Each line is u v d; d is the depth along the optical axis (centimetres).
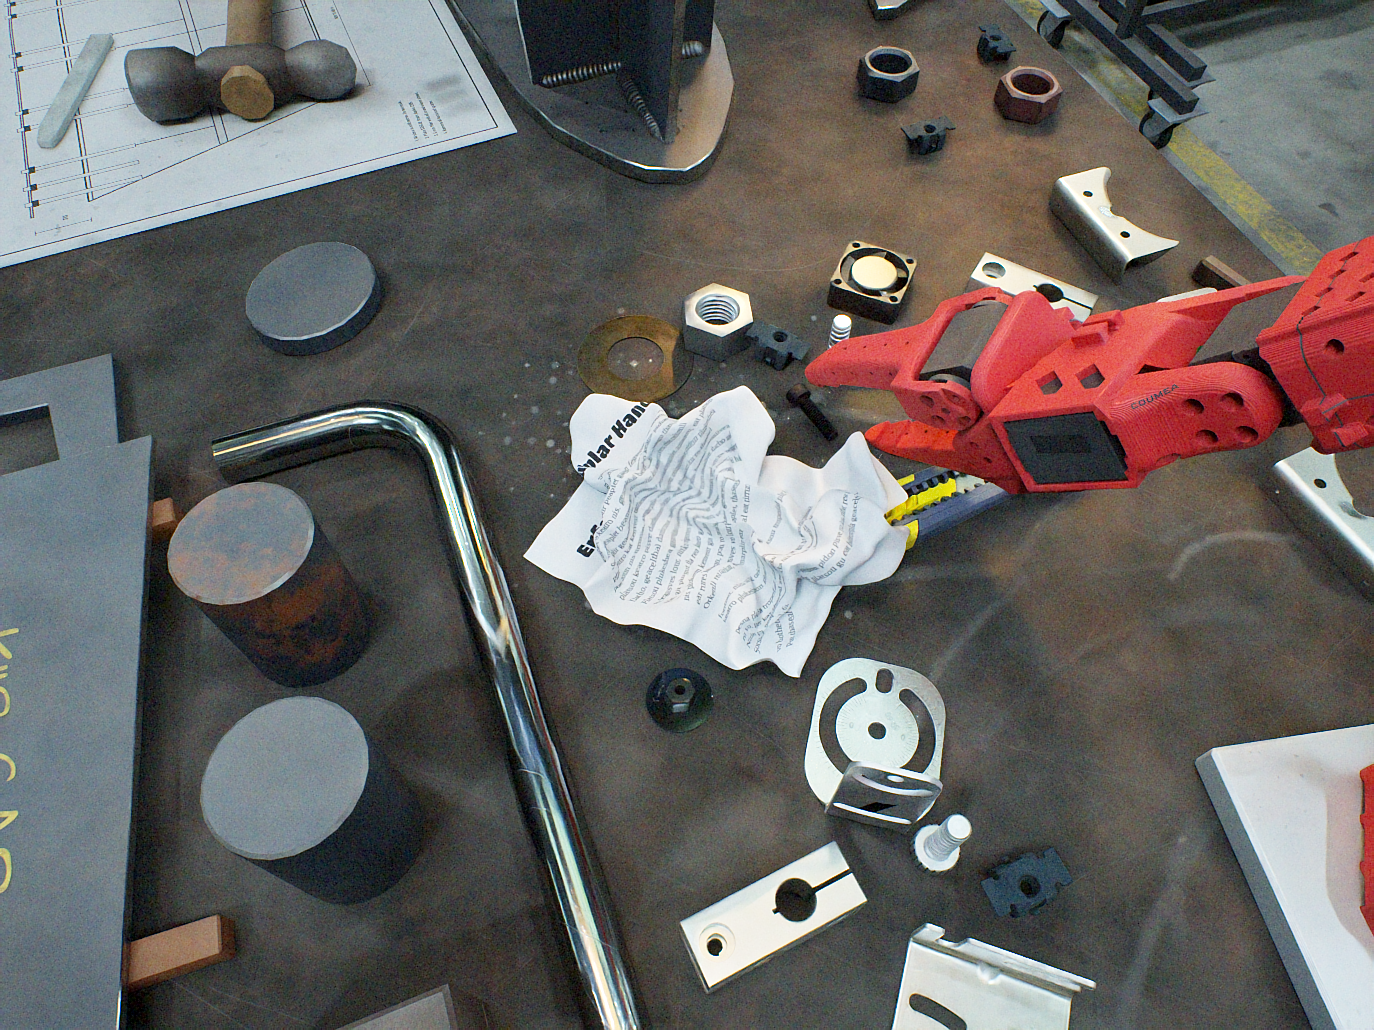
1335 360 21.1
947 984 28.9
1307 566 37.2
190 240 46.6
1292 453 40.2
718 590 35.1
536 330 43.6
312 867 25.6
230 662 34.6
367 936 29.6
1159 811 32.0
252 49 49.9
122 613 33.7
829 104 53.1
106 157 49.9
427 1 58.2
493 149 50.7
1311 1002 28.2
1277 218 174.6
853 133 51.7
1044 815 31.9
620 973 27.5
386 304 44.4
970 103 53.3
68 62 54.4
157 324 43.6
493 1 56.6
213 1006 28.5
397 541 37.4
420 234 47.0
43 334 43.2
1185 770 32.7
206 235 46.8
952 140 51.4
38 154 50.0
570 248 46.6
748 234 47.2
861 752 32.8
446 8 57.8
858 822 31.7
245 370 42.1
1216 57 202.3
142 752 32.7
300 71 50.5
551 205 48.3
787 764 32.7
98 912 28.4
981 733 33.4
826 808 31.3
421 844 31.2
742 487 36.6
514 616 34.0
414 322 43.8
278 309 42.5
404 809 29.0
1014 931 29.9
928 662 34.8
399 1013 23.0
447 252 46.3
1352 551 35.8
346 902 29.7
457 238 46.9
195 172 49.3
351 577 33.7
